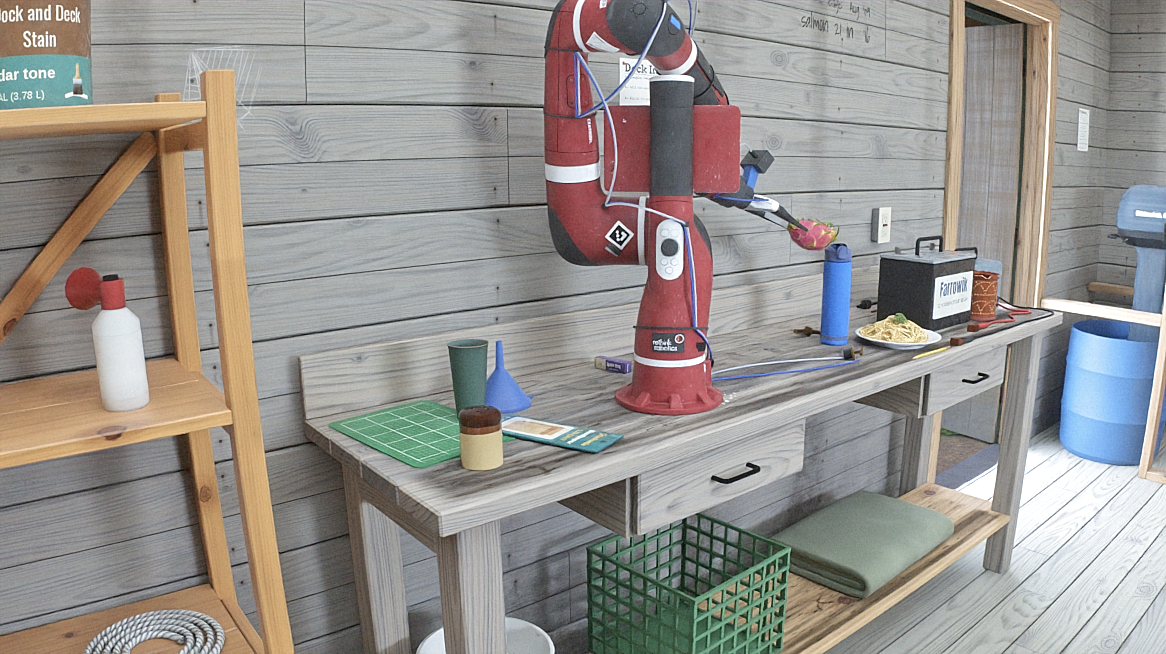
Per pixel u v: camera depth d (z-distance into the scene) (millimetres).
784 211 1847
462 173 1647
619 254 1589
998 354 2237
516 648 1621
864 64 2476
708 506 1498
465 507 1122
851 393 1704
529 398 1588
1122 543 2785
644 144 1526
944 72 2815
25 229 1142
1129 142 3989
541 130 1752
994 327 2262
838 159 2459
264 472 1085
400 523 1330
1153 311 3474
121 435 951
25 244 1147
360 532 1485
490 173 1689
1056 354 3978
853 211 2553
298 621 1561
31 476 1198
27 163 1127
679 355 1526
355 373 1524
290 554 1533
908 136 2704
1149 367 3394
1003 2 3038
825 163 2419
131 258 1262
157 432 981
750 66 2141
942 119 2841
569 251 1604
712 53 2043
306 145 1429
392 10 1485
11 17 880
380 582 1514
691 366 1541
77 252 1202
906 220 2773
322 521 1567
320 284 1491
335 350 1501
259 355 1436
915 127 2730
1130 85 3928
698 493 1473
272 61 1359
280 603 1127
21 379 1178
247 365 1048
